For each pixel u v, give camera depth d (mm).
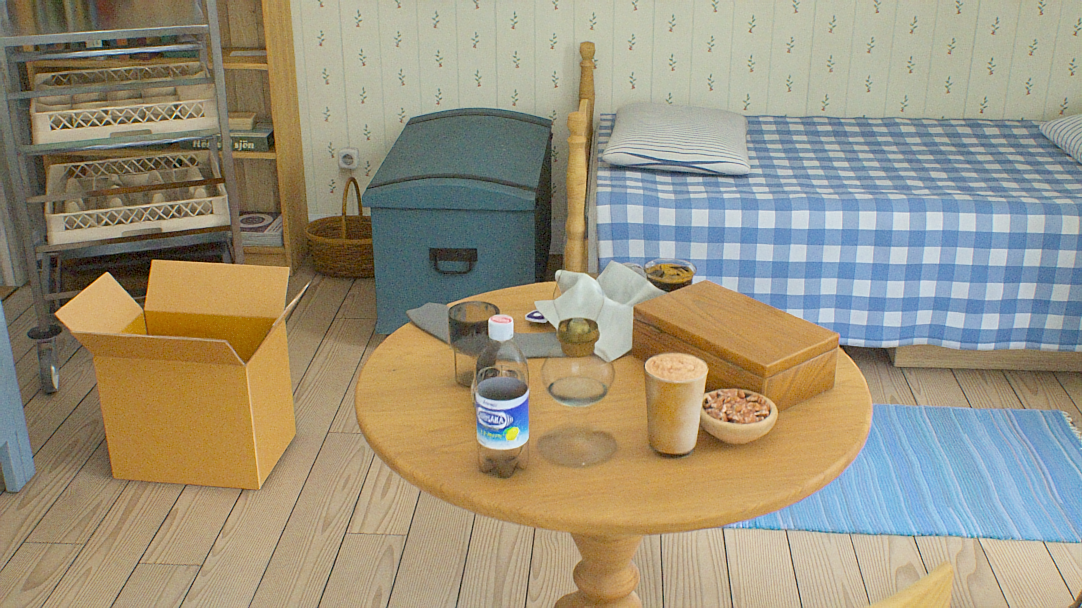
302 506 2892
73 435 3202
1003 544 2750
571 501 1577
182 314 3097
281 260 4194
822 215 3267
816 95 4115
